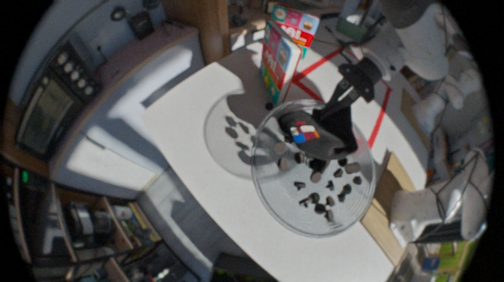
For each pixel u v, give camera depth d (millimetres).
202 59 741
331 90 483
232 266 821
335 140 263
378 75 192
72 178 444
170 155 385
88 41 325
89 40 326
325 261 304
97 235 553
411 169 393
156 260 790
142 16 426
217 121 421
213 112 431
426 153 425
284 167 288
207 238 1092
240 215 344
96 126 474
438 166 541
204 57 761
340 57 573
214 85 466
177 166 376
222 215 342
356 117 450
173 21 607
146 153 919
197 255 1038
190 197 1194
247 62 509
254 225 337
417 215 220
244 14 614
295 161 305
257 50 540
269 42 328
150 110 432
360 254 303
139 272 656
